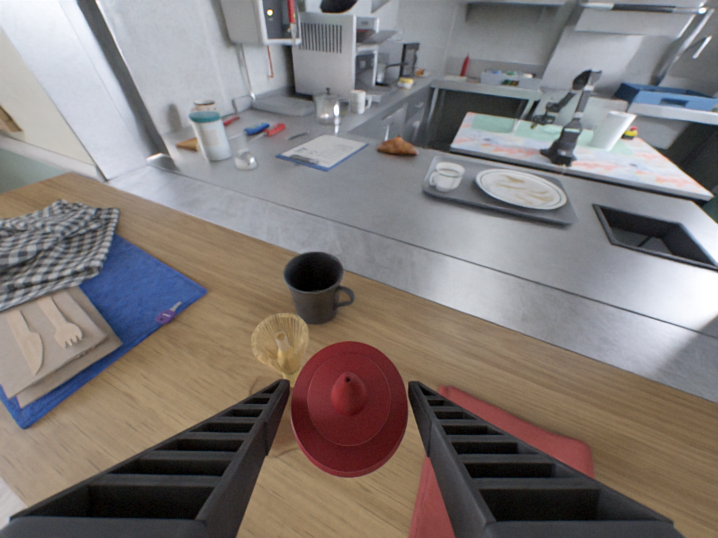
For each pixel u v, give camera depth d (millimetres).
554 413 321
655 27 1651
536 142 1730
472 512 55
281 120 1215
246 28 1069
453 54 2671
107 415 298
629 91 2036
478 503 54
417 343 385
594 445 298
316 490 259
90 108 631
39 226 490
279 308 421
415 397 101
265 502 250
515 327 412
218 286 449
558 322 423
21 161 919
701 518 254
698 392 347
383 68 1821
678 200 782
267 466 271
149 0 849
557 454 283
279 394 100
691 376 363
